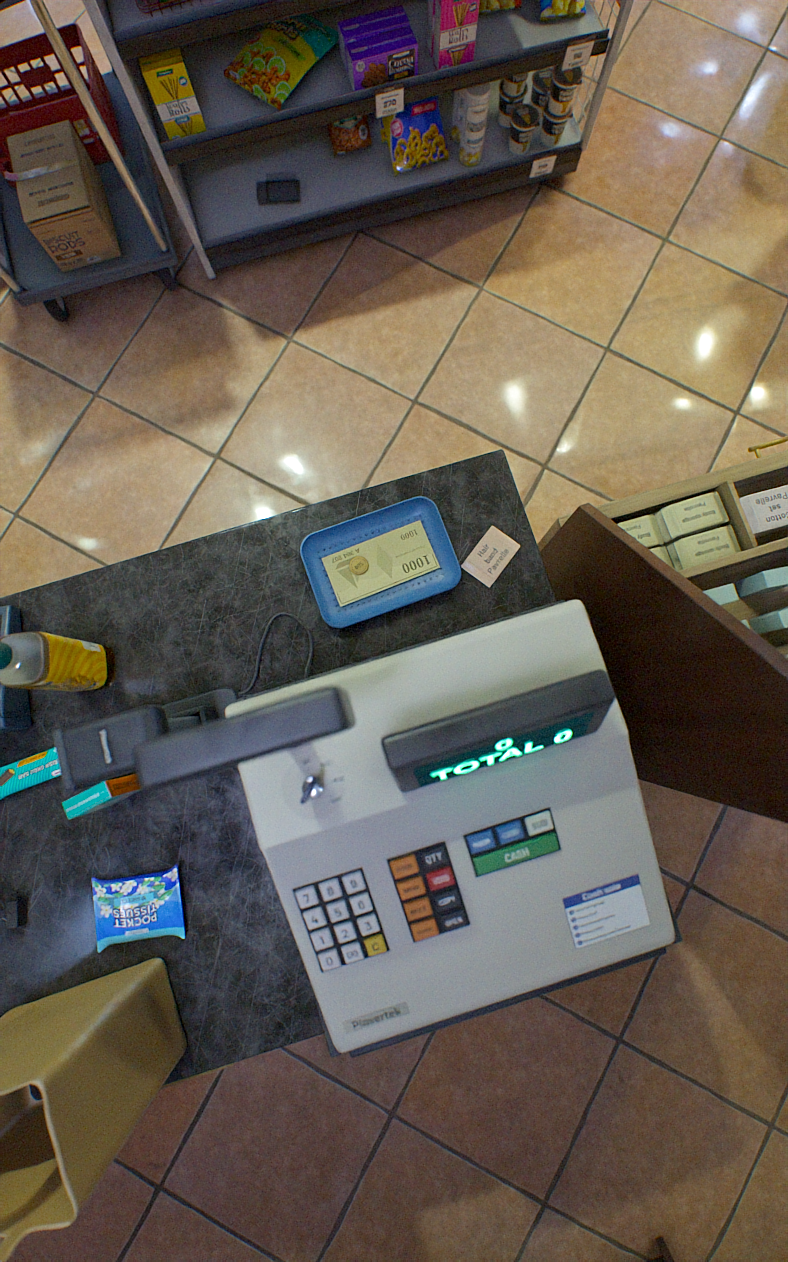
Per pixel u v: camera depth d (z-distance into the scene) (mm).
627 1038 1494
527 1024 1499
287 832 550
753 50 1933
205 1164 1452
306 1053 1489
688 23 1949
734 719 589
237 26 1192
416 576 782
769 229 1831
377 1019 585
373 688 570
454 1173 1449
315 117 1424
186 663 772
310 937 568
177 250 1820
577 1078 1481
